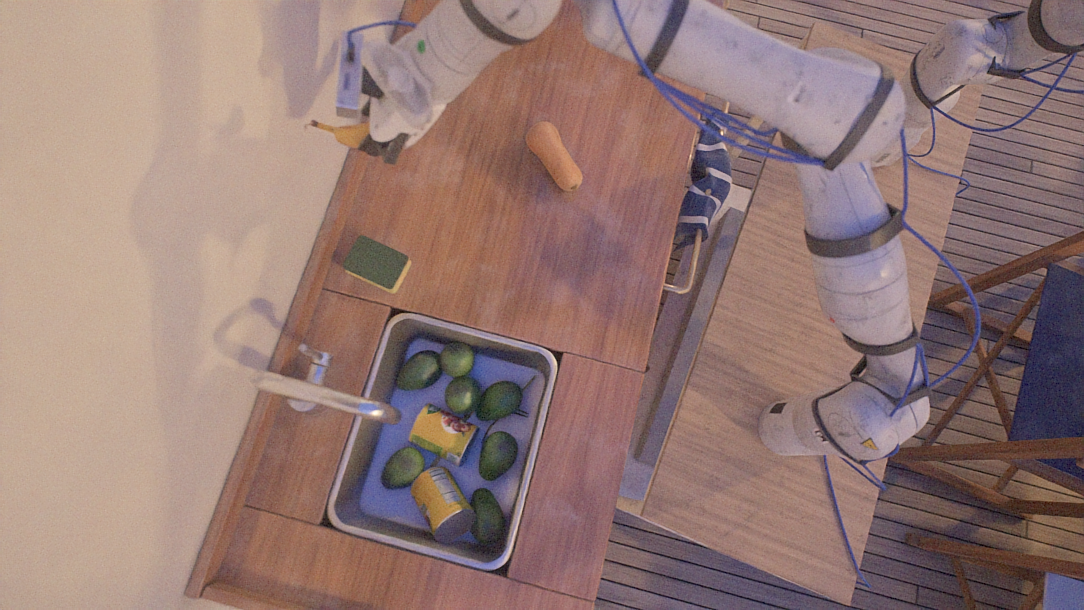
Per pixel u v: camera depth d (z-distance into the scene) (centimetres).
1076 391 152.7
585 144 116.4
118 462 68.7
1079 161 220.7
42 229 51.3
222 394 87.5
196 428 83.0
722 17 53.7
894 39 231.1
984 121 223.6
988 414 197.1
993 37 92.2
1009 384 199.7
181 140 65.4
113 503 69.6
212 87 68.2
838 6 234.0
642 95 119.4
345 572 96.7
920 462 189.7
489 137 116.2
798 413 94.1
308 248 103.4
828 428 85.0
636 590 180.9
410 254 110.0
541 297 108.7
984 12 235.3
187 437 81.3
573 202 113.4
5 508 54.8
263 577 96.1
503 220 112.1
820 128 56.4
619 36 53.5
